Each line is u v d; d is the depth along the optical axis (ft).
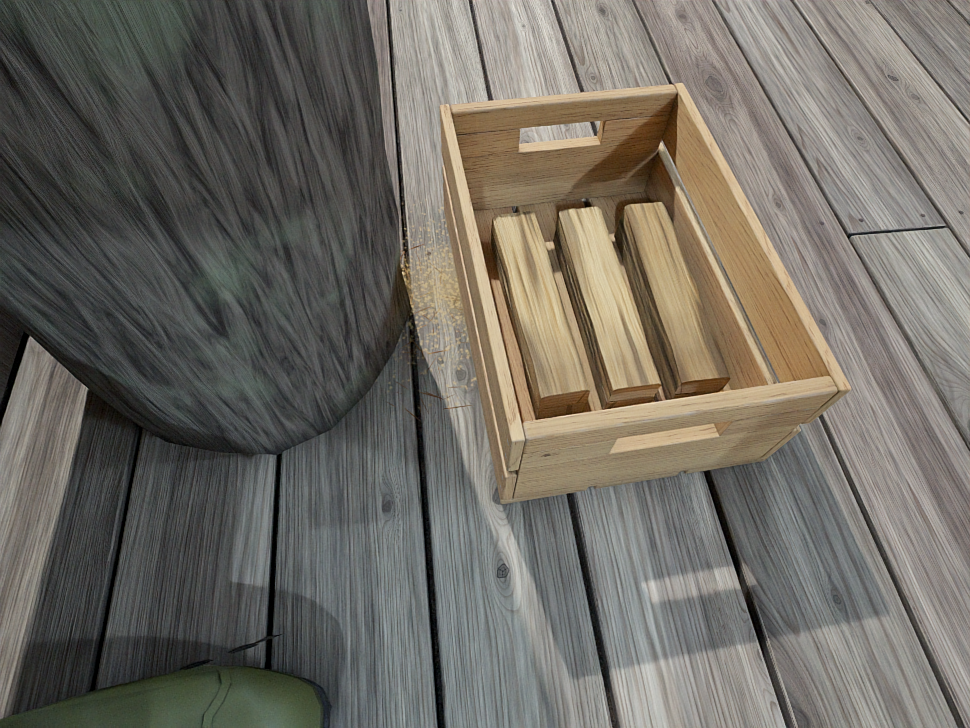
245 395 1.618
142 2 0.802
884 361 2.195
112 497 1.869
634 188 2.533
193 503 1.865
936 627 1.731
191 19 0.864
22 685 1.602
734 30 3.272
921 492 1.940
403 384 2.097
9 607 1.700
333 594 1.737
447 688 1.622
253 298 1.347
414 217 2.505
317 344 1.639
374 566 1.780
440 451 1.973
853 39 3.255
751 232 1.819
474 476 1.932
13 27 0.756
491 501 1.891
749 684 1.644
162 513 1.847
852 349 2.218
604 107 2.145
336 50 1.190
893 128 2.877
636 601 1.748
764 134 2.831
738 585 1.778
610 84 2.998
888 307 2.347
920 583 1.794
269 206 1.204
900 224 2.553
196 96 0.936
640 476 1.884
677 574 1.789
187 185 1.037
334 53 1.185
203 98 0.948
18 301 1.243
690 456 1.791
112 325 1.291
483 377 1.870
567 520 1.866
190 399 1.603
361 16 1.265
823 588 1.779
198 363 1.441
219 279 1.249
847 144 2.810
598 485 1.893
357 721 1.578
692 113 2.081
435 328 2.222
